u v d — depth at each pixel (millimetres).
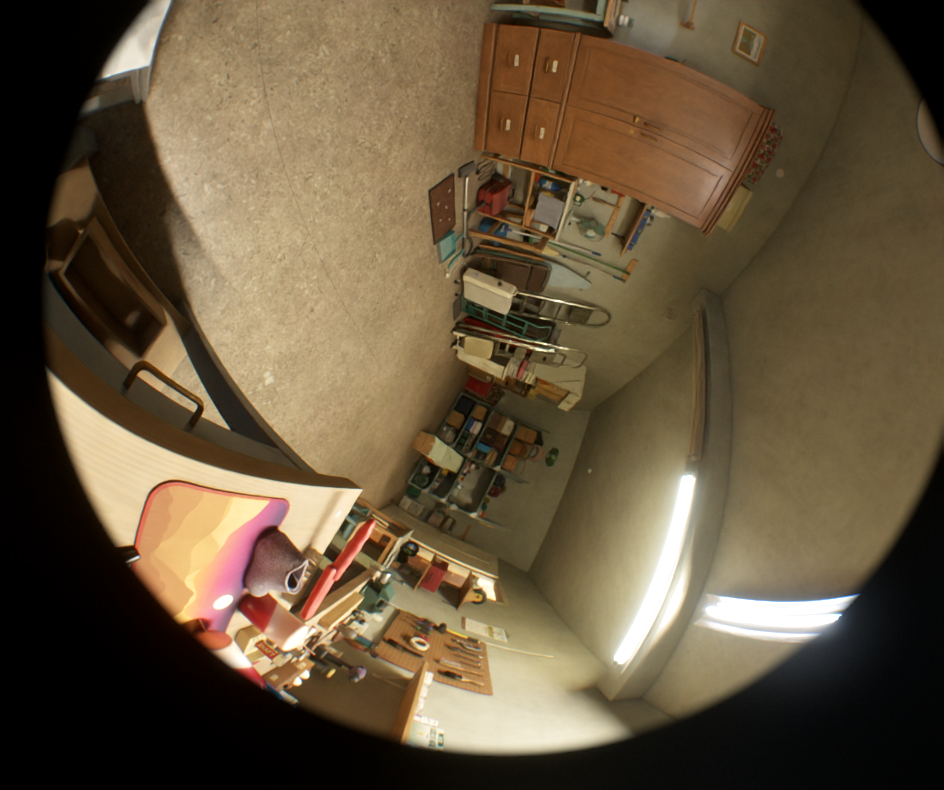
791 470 728
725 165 1237
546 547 3300
